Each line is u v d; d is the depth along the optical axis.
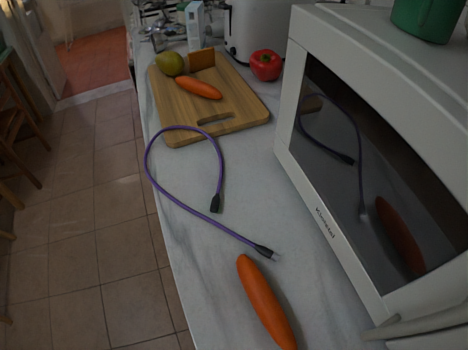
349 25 0.219
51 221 1.317
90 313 1.009
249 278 0.299
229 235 0.366
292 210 0.392
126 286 1.115
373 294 0.257
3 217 1.303
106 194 1.459
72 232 1.282
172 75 0.604
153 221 1.355
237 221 0.380
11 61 1.450
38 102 1.865
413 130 0.164
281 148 0.411
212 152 0.469
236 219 0.382
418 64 0.170
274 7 0.554
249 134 0.500
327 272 0.328
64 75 2.332
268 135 0.498
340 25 0.216
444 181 0.146
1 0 1.170
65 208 1.382
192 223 0.377
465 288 0.136
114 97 2.114
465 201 0.132
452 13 0.178
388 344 0.239
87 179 1.529
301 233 0.367
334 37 0.214
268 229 0.372
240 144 0.482
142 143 1.737
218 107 0.529
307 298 0.306
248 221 0.380
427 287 0.175
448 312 0.115
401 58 0.179
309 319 0.287
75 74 2.454
